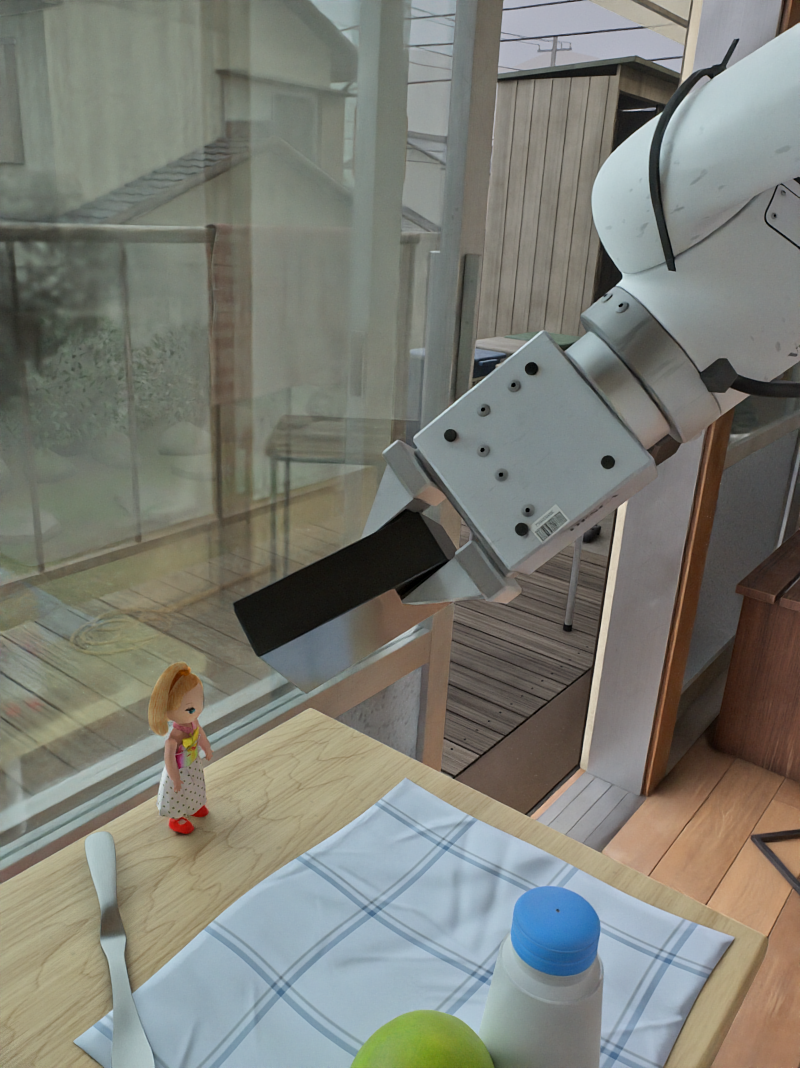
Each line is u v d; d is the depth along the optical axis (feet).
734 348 1.202
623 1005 1.545
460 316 2.815
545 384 1.320
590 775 6.011
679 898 1.801
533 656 7.595
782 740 6.076
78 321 1.792
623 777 5.862
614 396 1.253
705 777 6.083
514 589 1.369
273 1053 1.424
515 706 6.804
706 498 5.180
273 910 1.710
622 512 5.430
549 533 1.293
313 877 1.799
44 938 1.621
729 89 1.046
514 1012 1.256
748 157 1.021
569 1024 1.235
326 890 1.767
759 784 6.037
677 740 6.474
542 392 1.320
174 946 1.619
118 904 1.707
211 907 1.713
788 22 4.251
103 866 1.732
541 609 8.514
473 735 6.397
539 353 1.328
